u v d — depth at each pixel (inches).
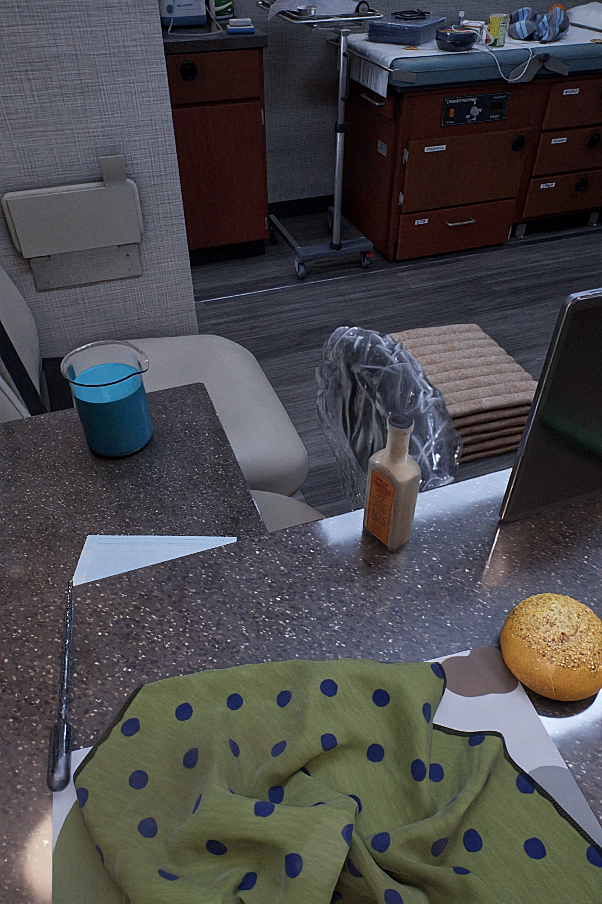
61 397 53.76
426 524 21.27
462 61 95.40
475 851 14.03
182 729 16.00
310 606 18.89
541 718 16.40
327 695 15.97
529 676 16.50
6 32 44.61
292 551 20.41
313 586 19.42
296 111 118.16
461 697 16.72
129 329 61.98
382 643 17.98
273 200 127.33
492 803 14.76
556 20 102.31
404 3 112.96
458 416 71.72
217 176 102.74
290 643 17.98
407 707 15.56
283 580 19.58
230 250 114.82
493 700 16.66
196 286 108.66
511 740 15.89
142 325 62.19
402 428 17.54
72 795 14.92
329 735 15.34
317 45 112.40
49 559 28.91
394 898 12.30
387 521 19.71
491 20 98.51
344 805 13.52
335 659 17.04
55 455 34.07
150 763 15.31
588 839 14.22
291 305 103.97
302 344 95.38
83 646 17.89
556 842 14.18
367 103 106.42
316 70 114.91
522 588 19.38
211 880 12.96
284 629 18.31
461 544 20.64
